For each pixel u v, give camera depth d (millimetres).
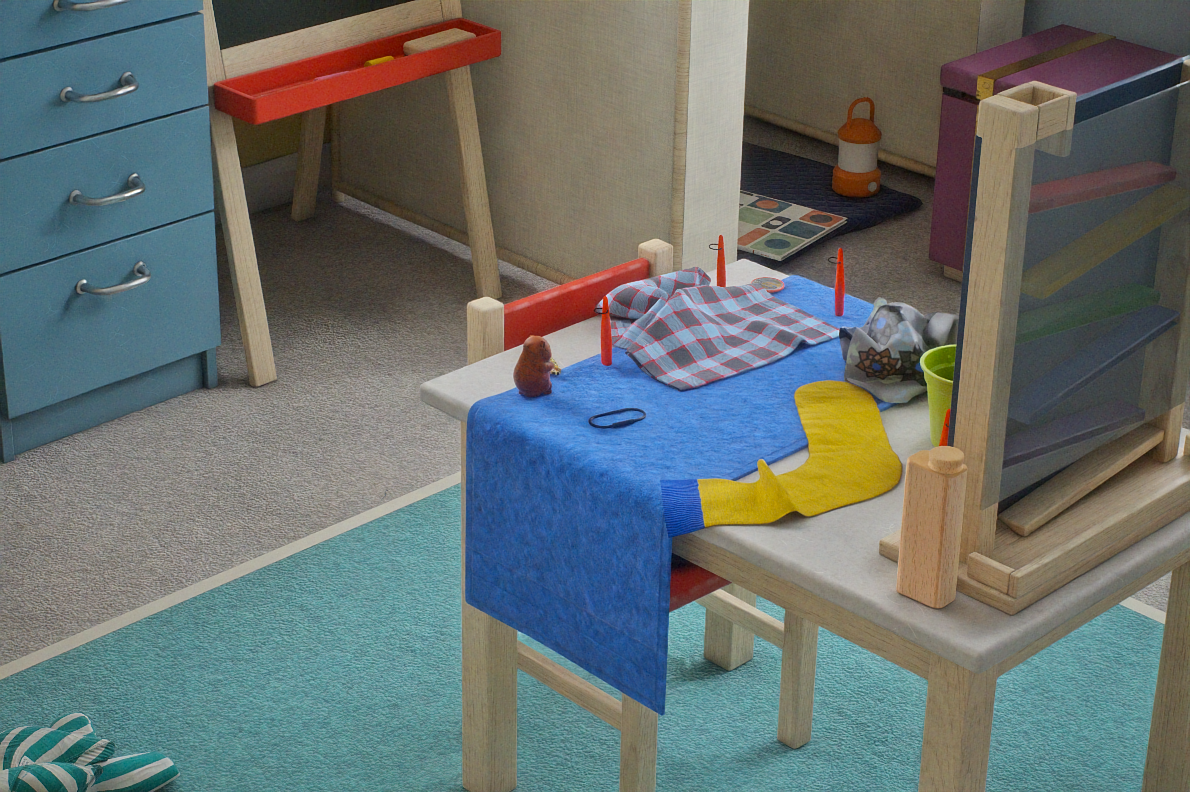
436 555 3199
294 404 3604
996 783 2758
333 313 3901
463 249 4150
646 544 2314
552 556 2427
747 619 2814
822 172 4435
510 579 2488
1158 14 4067
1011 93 2017
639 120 3725
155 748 2789
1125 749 2824
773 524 2257
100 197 3362
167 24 3348
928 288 4037
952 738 2155
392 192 4221
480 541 2504
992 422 2094
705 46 3626
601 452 2370
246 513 3302
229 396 3623
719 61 3658
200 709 2863
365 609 3073
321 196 4358
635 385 2509
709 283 2744
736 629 2937
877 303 2581
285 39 3597
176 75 3387
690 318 2590
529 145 3924
